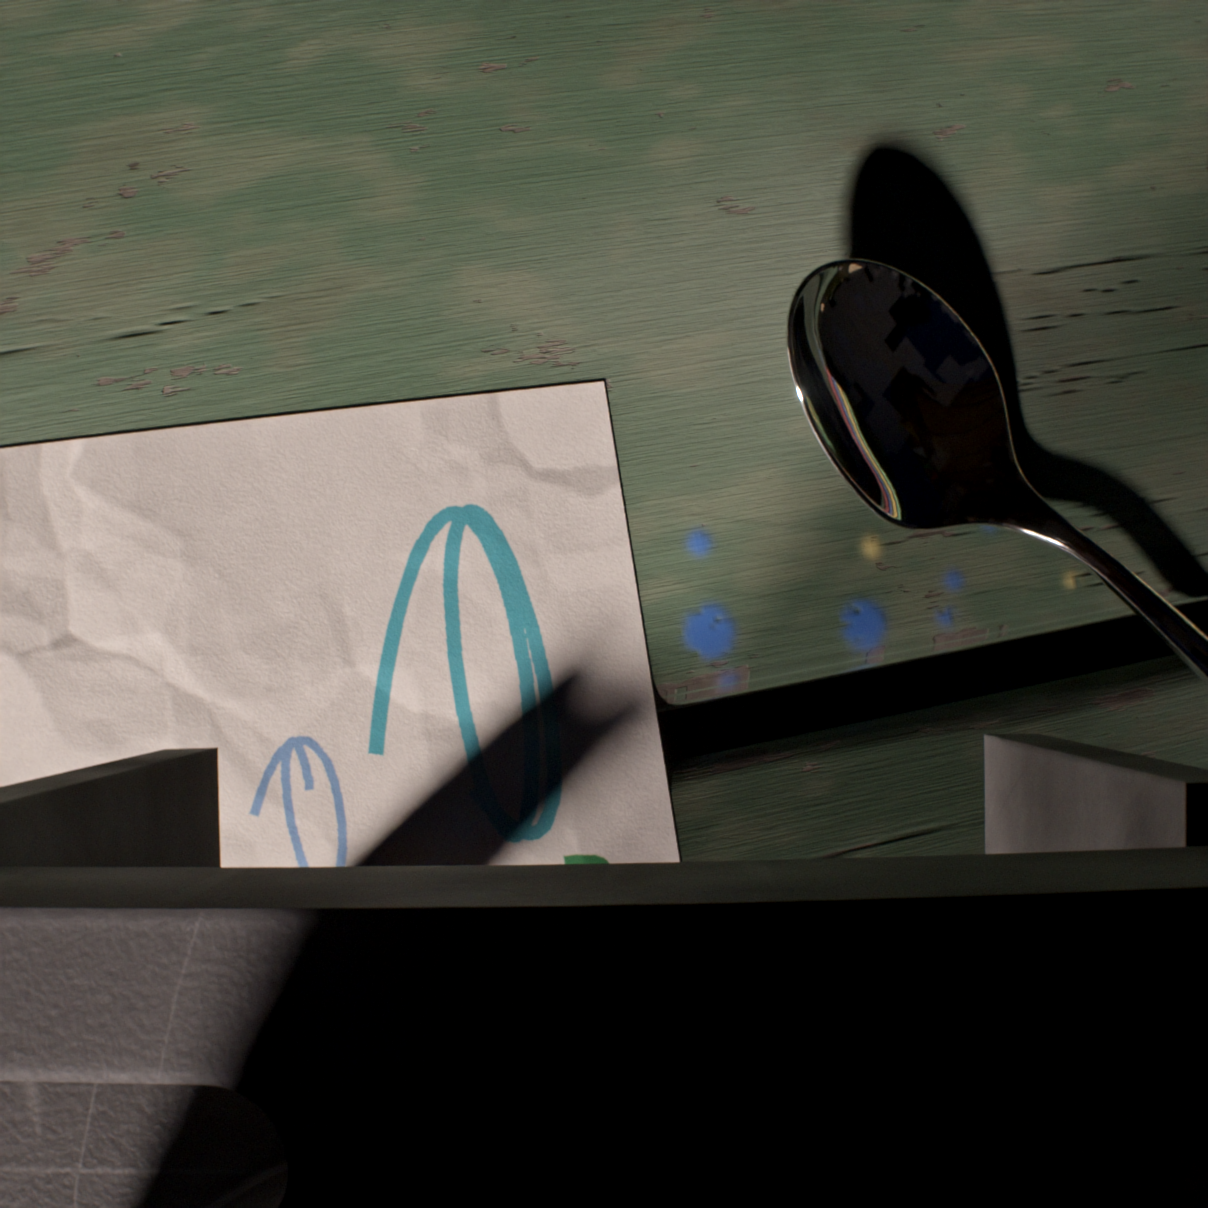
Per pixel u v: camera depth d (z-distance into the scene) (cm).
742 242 46.1
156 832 17.1
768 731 125.7
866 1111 9.3
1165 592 47.7
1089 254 48.2
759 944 9.3
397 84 44.6
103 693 41.6
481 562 43.8
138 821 16.4
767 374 45.9
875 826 45.3
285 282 43.5
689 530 45.0
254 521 42.7
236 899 9.6
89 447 42.1
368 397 43.7
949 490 46.3
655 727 44.3
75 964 9.3
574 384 44.8
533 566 44.0
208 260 43.2
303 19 44.3
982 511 46.1
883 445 45.9
